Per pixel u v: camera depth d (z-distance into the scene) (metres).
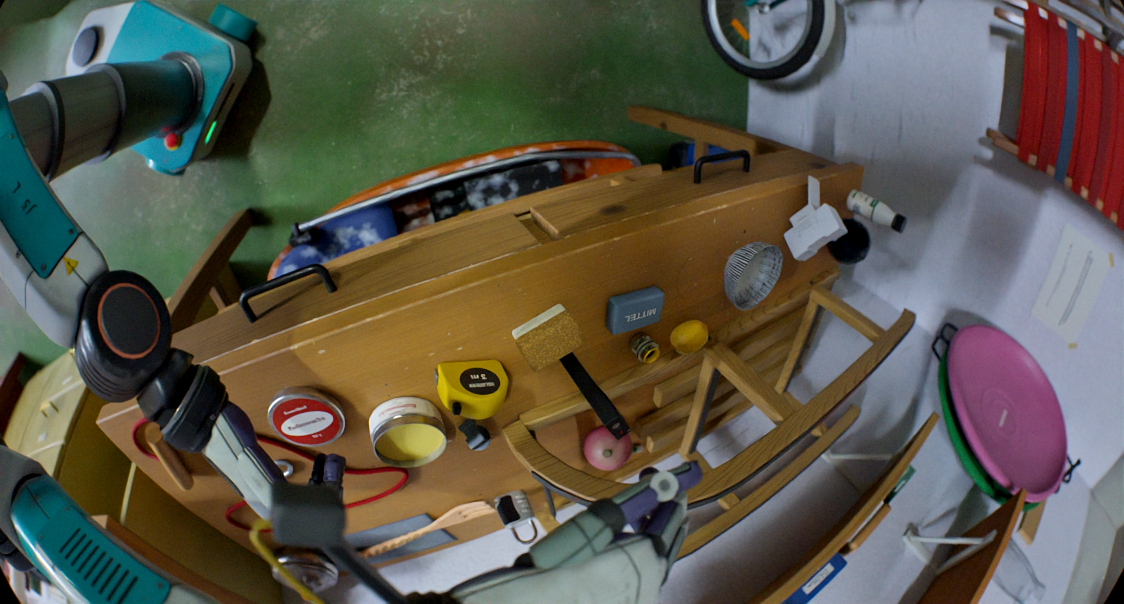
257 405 0.316
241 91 0.675
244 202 0.821
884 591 0.398
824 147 1.141
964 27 0.458
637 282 0.458
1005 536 0.225
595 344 0.482
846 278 1.217
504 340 0.416
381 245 0.699
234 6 0.540
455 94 0.954
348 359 0.343
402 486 0.474
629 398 0.583
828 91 1.025
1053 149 0.257
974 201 0.662
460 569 0.603
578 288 0.423
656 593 0.151
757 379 0.493
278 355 0.305
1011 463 0.397
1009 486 0.321
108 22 0.240
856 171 0.576
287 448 0.351
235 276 0.897
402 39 0.812
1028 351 0.537
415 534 0.534
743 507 0.597
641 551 0.151
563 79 1.056
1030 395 0.487
